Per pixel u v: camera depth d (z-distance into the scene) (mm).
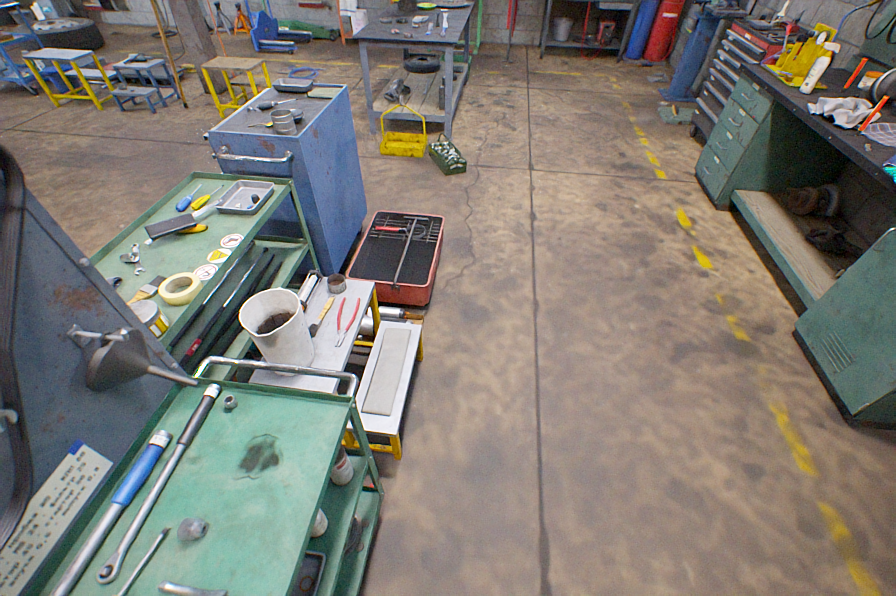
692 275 2529
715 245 2753
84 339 715
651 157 3680
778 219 2657
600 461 1684
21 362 622
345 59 5711
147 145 3700
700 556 1445
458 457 1687
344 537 1039
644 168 3527
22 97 4496
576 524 1513
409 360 1724
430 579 1385
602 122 4238
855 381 1766
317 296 1629
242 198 1591
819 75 2318
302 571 982
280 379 1350
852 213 2623
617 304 2338
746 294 2414
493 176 3386
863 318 1760
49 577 707
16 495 621
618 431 1780
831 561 1440
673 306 2333
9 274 574
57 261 659
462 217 2947
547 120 4255
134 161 3479
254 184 1634
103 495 797
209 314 1579
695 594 1366
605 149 3783
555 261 2606
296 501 806
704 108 3640
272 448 882
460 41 6141
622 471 1656
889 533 1507
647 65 5653
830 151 2648
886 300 1669
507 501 1567
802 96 2365
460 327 2195
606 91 4924
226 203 1561
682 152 3763
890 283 1660
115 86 4790
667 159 3656
